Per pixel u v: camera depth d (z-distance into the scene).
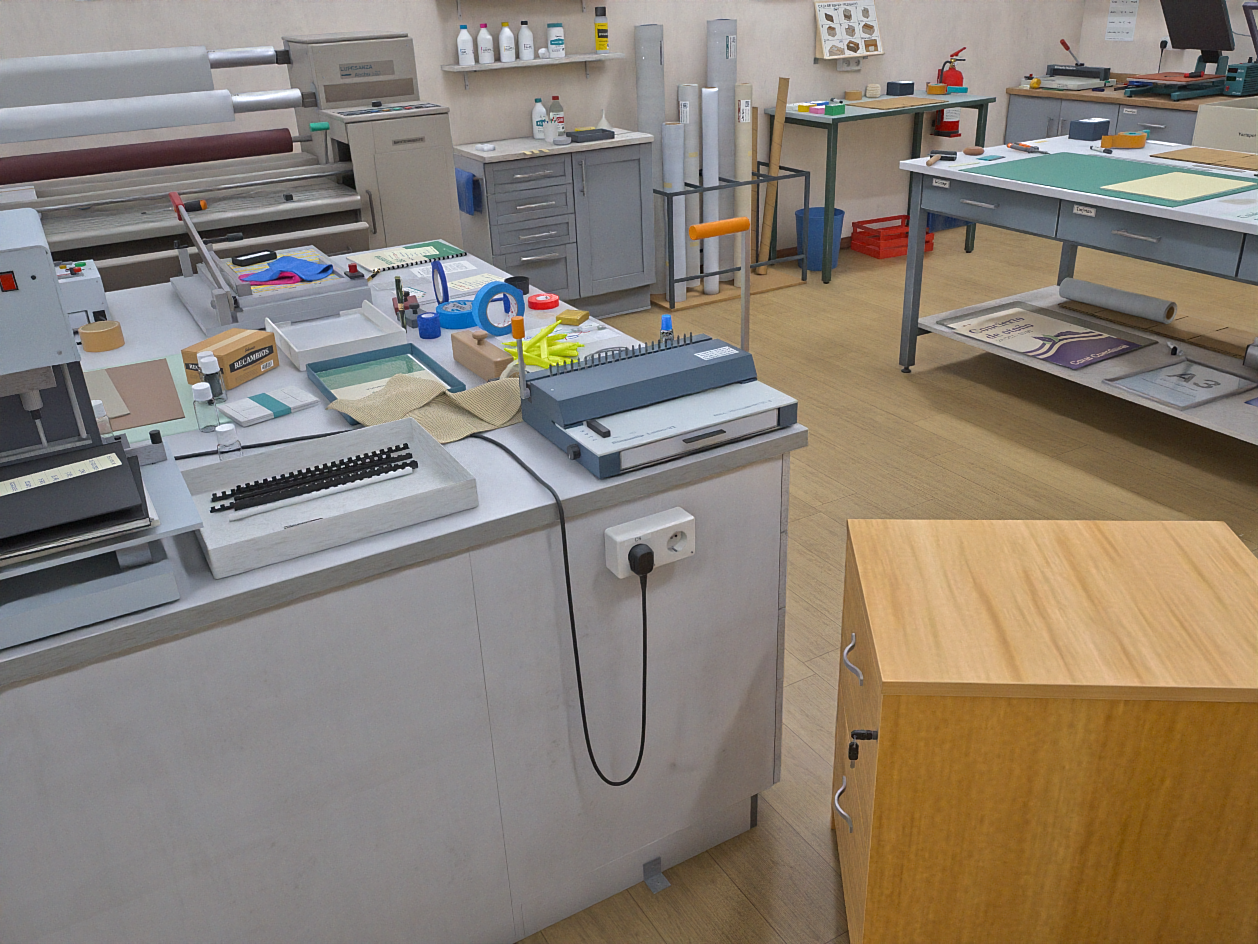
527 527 1.638
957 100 5.933
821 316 5.373
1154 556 1.750
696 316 5.457
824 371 4.654
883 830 1.601
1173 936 1.644
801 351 4.904
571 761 1.882
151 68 3.701
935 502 3.500
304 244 3.439
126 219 3.349
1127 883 1.605
